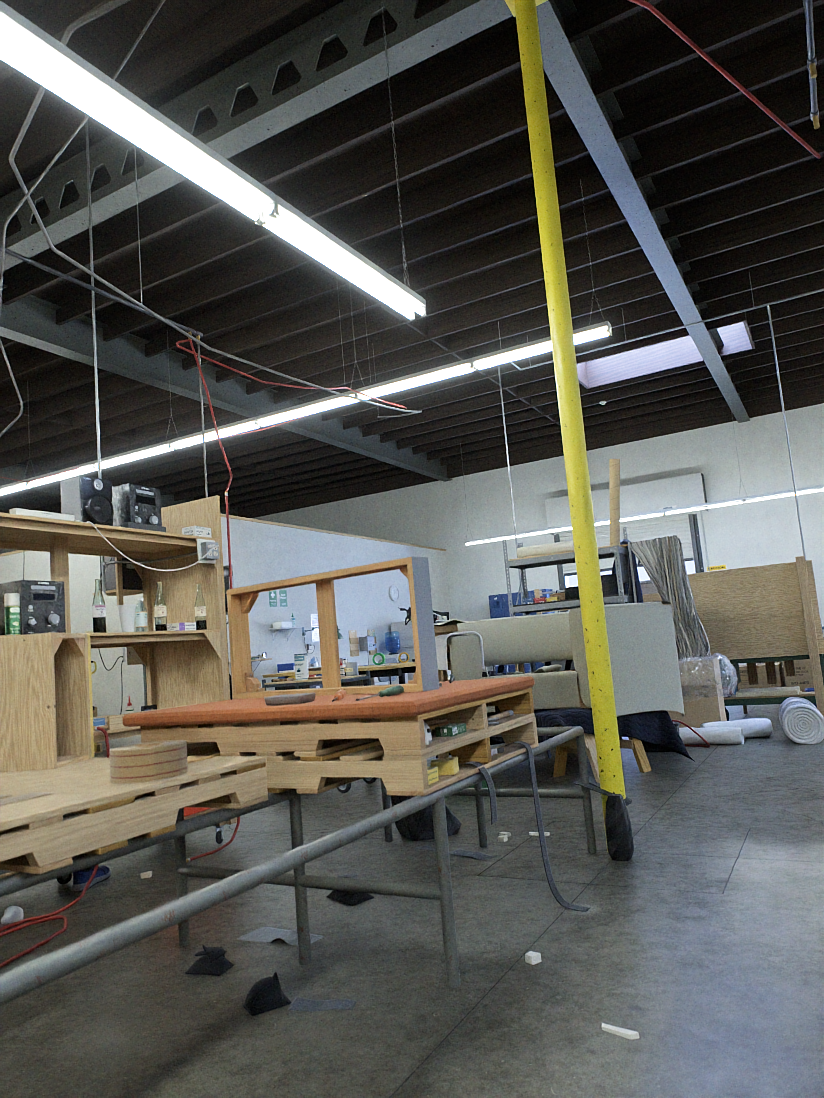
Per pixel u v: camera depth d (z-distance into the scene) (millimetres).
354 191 6463
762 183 7184
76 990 2595
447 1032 2103
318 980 2511
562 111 5614
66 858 1856
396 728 2411
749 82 5549
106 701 10880
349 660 12775
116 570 4875
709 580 8549
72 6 4524
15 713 2696
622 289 9012
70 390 10979
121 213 6889
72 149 6000
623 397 12626
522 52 4153
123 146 5778
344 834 1970
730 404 12527
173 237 7342
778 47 5468
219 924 3134
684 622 7474
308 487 17946
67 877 3947
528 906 3040
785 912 2755
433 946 2715
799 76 5870
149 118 2545
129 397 11262
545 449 15450
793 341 10865
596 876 3343
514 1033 2067
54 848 1831
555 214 4019
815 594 8031
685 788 4998
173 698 4902
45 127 5590
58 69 2253
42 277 7485
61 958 1259
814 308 9658
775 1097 1696
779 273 8755
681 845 3707
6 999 1170
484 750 2781
